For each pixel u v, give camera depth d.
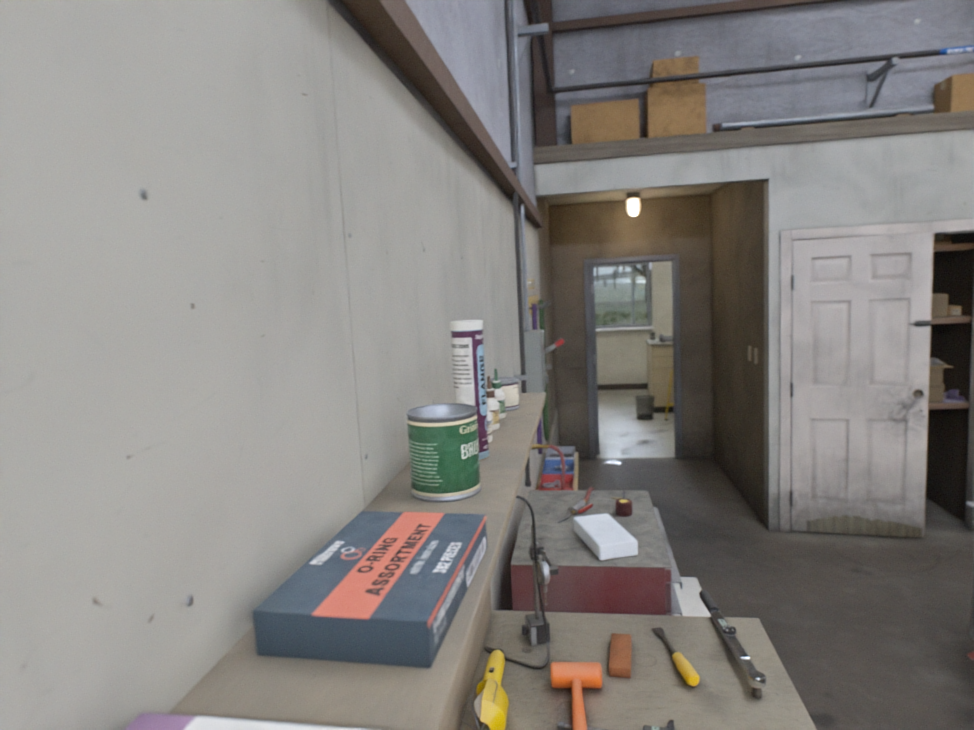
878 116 4.114
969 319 4.266
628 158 4.330
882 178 4.107
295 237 0.687
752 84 4.418
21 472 0.345
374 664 0.503
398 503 0.880
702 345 6.240
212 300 0.529
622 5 4.483
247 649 0.533
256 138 0.610
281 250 0.654
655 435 7.395
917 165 4.067
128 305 0.431
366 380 0.895
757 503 4.775
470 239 1.780
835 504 4.356
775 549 4.199
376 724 0.433
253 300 0.595
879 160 4.097
